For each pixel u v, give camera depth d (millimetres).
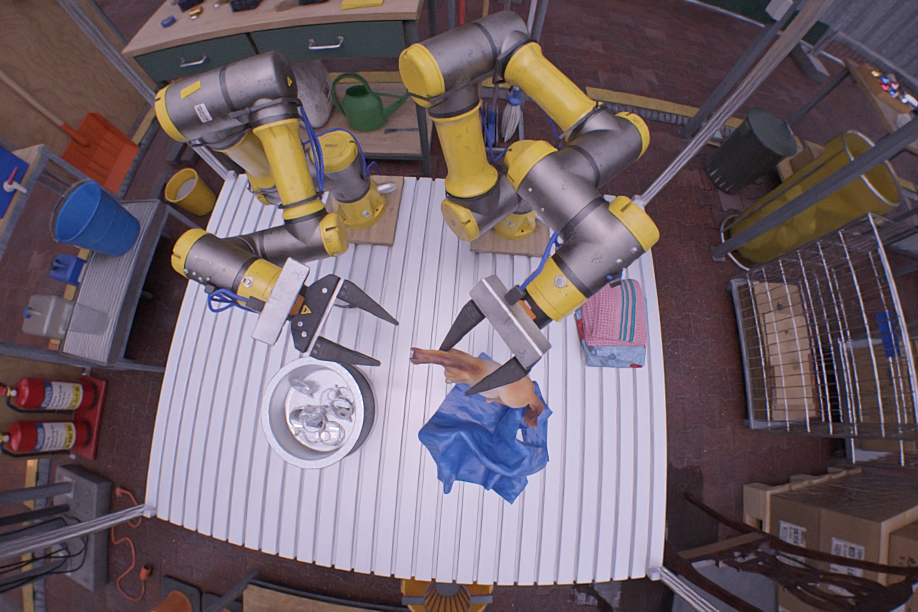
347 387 559
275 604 935
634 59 2061
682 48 2169
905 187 1815
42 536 281
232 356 624
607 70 1994
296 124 356
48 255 1487
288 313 298
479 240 699
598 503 558
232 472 553
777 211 1119
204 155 664
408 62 325
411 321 657
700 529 1125
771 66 348
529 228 680
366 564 507
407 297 673
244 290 327
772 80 2147
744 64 1224
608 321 612
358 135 1523
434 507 546
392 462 570
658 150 1764
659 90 1955
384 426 602
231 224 731
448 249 709
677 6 2435
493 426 593
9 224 700
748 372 1272
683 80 2016
